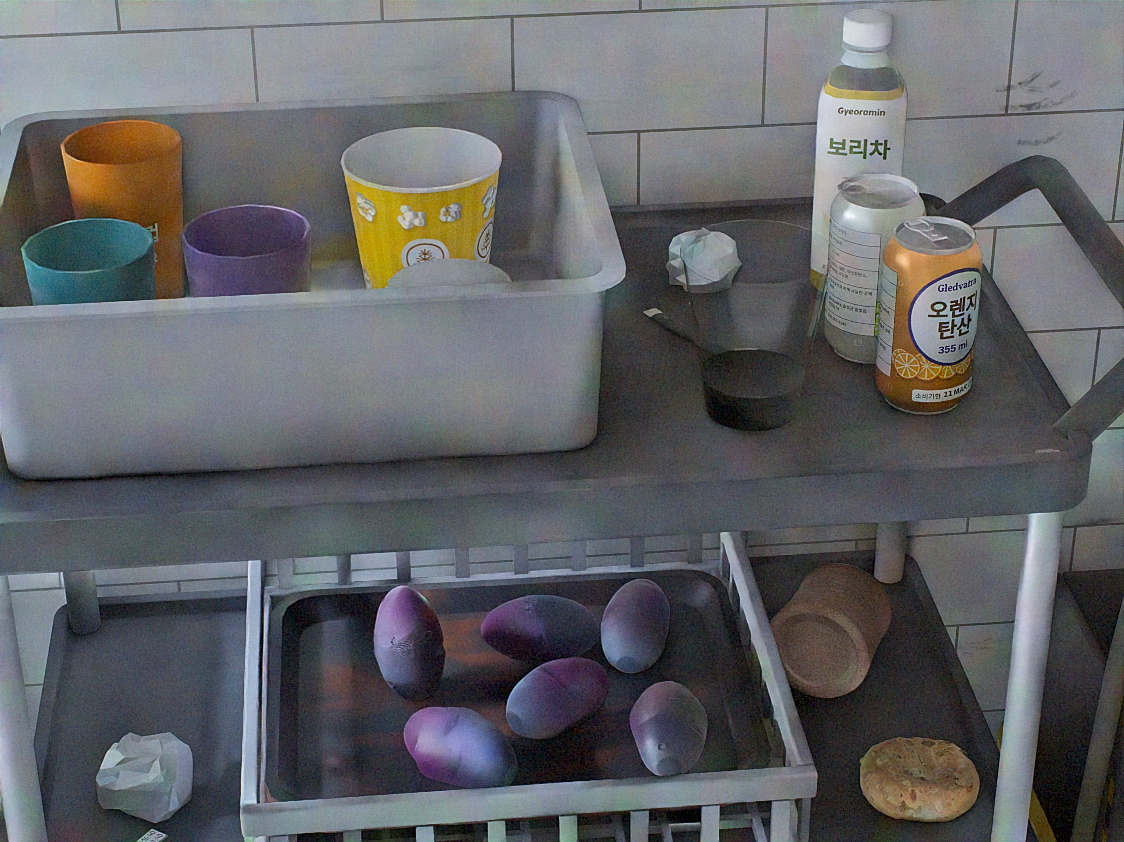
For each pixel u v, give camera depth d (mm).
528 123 1714
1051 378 1565
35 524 1415
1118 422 2012
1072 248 1922
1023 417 1543
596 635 1815
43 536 1420
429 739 1666
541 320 1447
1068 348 1969
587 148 1619
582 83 1805
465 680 1801
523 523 1451
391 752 1721
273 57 1769
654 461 1495
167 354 1432
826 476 1457
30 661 2018
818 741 1789
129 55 1756
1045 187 1721
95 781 1751
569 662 1733
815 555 2000
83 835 1695
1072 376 1984
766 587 1978
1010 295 1938
